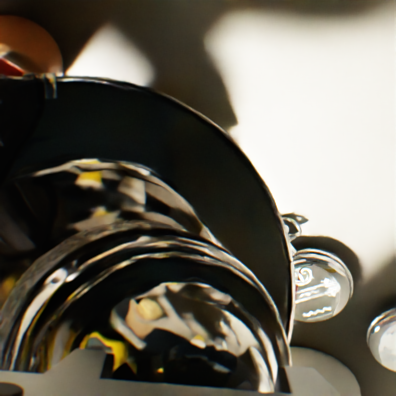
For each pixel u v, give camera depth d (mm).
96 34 504
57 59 496
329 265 555
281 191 547
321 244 564
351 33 498
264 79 513
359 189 544
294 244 564
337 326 593
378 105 518
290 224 558
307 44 502
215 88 517
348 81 512
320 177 541
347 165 537
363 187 544
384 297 581
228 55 507
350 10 492
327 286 561
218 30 500
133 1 494
